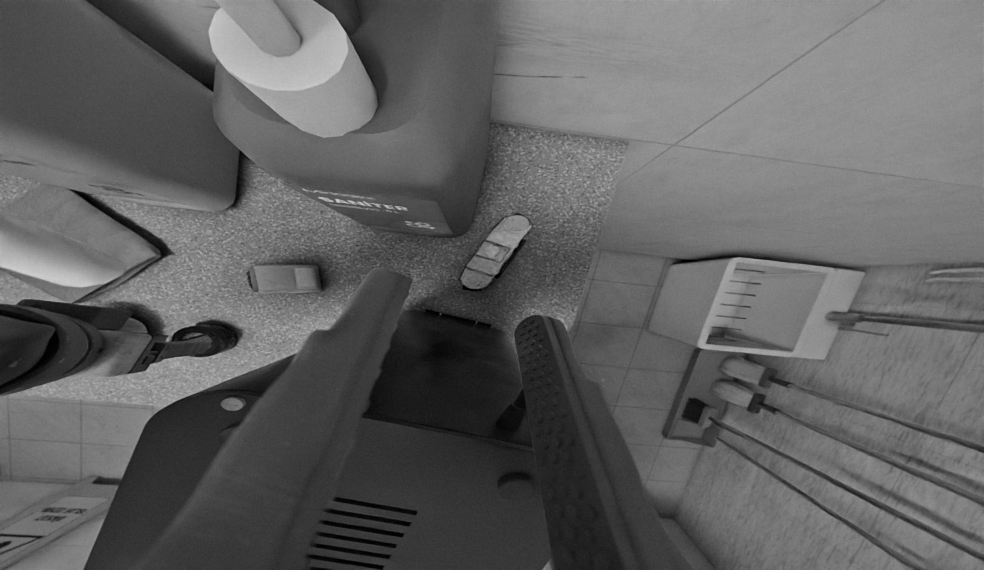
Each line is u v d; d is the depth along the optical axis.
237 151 0.336
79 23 0.198
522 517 0.113
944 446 0.779
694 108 0.293
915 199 0.449
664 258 1.296
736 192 0.494
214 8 0.234
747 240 0.825
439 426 0.108
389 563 0.114
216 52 0.103
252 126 0.140
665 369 1.397
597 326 1.342
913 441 0.831
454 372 0.174
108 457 1.360
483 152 0.290
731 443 1.345
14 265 0.055
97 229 0.338
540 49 0.241
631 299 1.325
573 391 0.075
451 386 0.150
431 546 0.114
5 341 0.119
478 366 0.198
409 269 0.381
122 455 1.361
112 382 0.392
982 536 0.697
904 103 0.258
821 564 0.957
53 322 0.142
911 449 0.831
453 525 0.112
